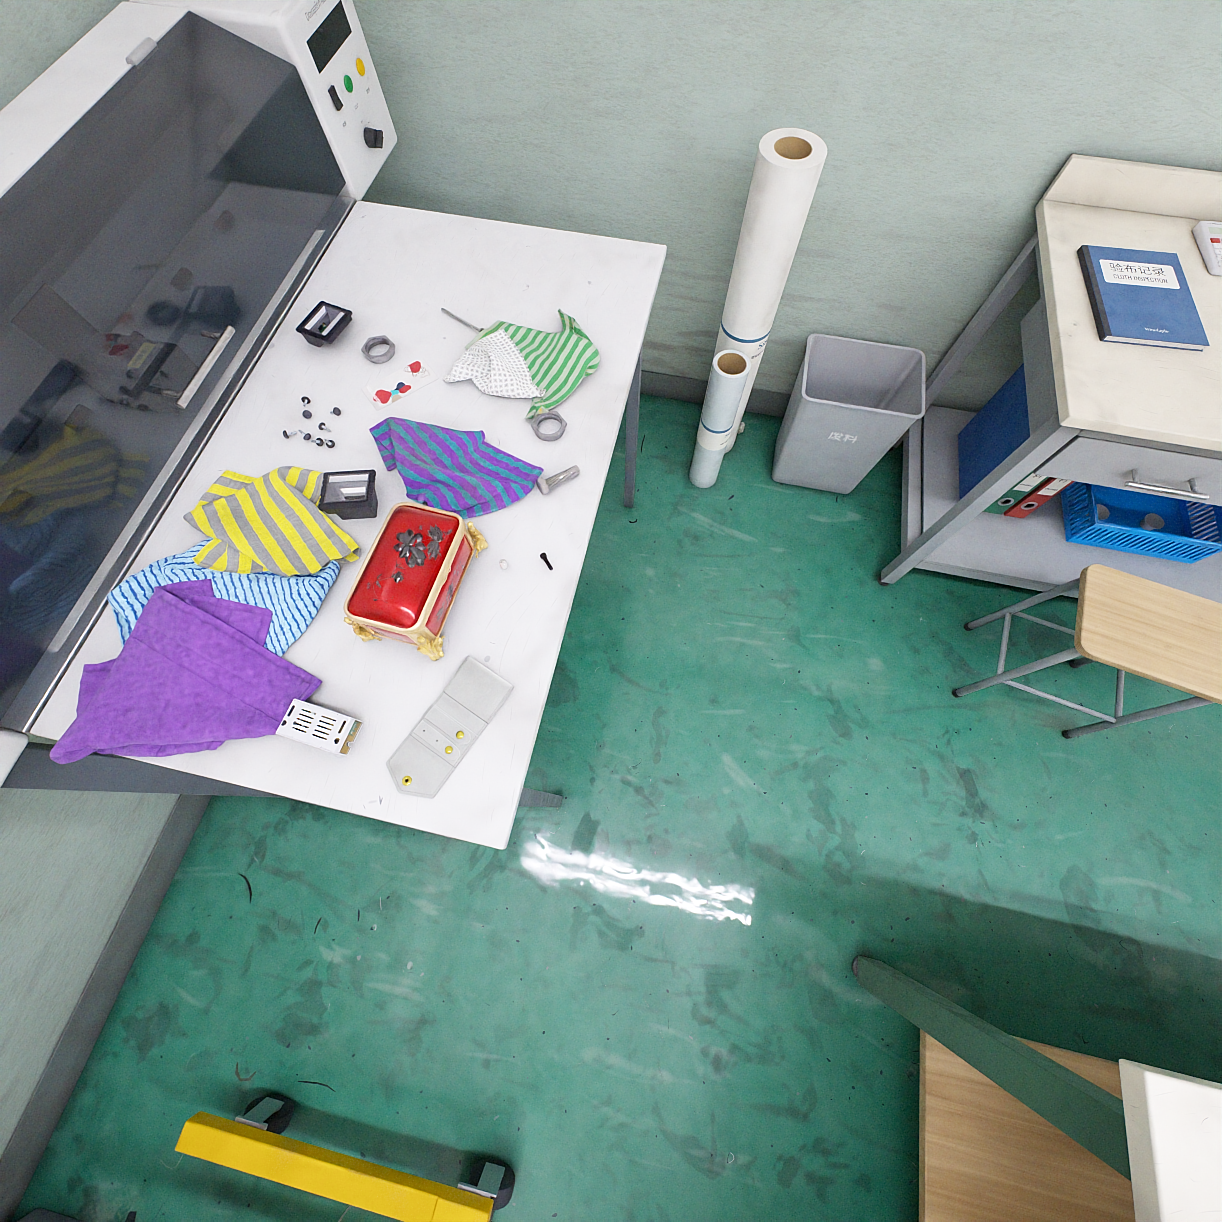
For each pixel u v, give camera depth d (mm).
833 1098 1214
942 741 1509
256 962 1314
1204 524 1475
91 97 749
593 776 1476
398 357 917
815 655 1604
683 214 1371
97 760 880
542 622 736
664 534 1759
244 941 1331
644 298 968
